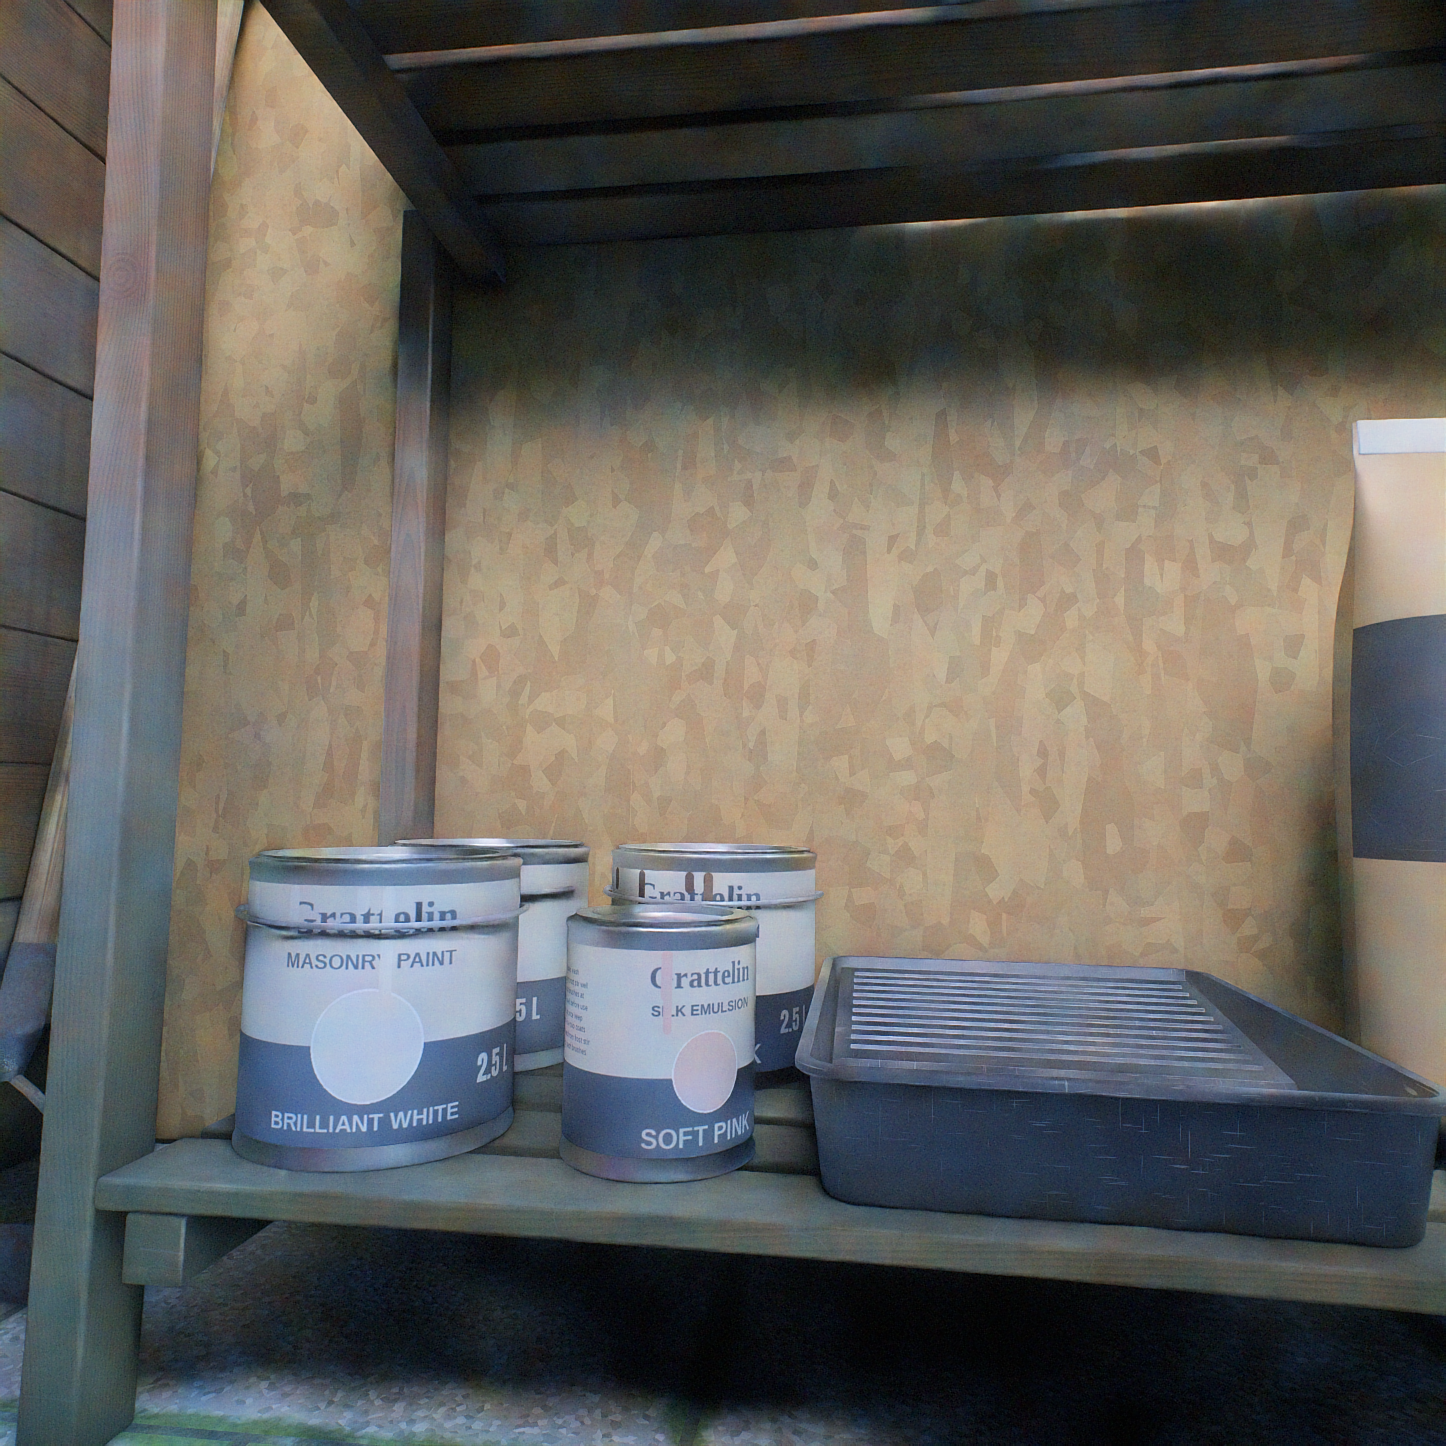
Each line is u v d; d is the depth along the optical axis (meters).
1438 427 0.643
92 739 0.539
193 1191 0.511
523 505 0.945
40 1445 0.511
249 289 1.001
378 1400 0.573
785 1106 0.654
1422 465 0.640
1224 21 0.670
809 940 0.736
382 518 0.963
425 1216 0.495
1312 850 0.829
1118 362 0.881
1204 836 0.841
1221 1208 0.468
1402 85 0.728
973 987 0.790
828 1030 0.666
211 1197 0.510
